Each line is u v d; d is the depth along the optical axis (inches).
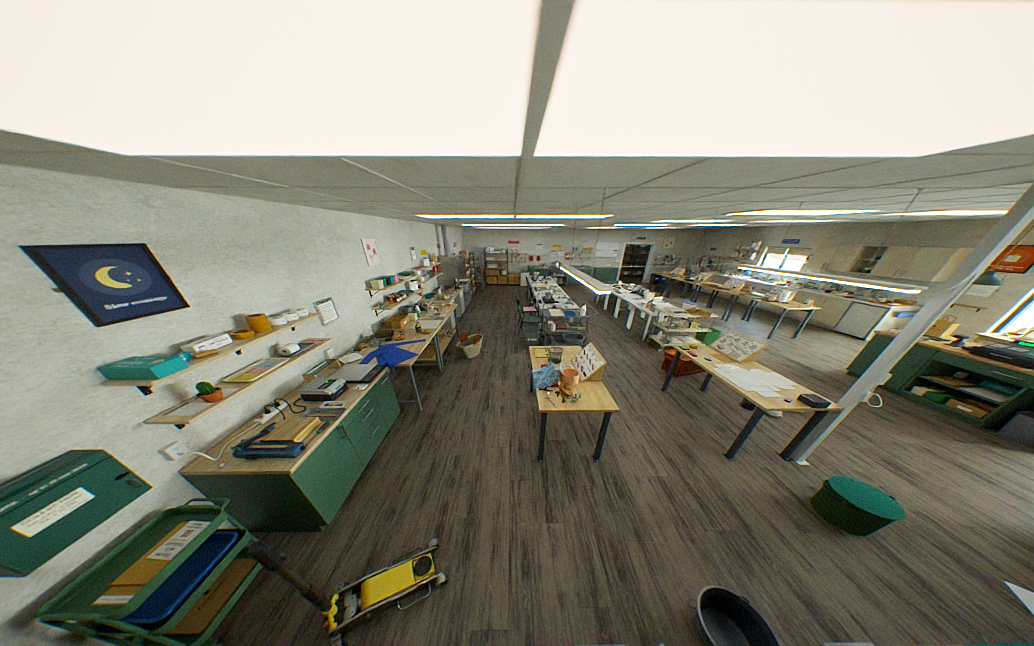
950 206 89.36
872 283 60.38
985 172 40.76
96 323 43.28
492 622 52.16
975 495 77.54
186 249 55.85
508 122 21.64
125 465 46.87
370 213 116.92
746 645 49.15
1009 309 147.83
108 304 44.72
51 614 35.93
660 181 47.48
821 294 216.61
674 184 50.30
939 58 13.82
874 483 81.30
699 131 23.54
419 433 101.90
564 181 47.44
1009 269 147.53
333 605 49.31
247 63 14.20
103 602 39.01
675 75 15.28
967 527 69.06
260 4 10.57
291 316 75.62
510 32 12.03
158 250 51.42
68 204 41.00
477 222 200.07
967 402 111.74
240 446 56.50
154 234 50.86
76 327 41.68
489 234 381.94
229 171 39.89
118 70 14.79
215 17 11.20
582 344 171.95
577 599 55.47
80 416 42.02
